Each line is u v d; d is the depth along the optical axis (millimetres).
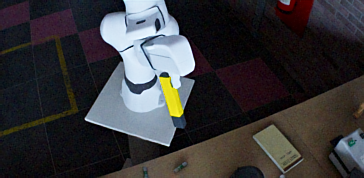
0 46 2932
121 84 1325
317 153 1169
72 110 2442
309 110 1318
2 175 1985
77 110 2445
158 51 711
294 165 1118
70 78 2674
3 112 2369
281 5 2420
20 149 2154
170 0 3577
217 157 1144
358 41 1984
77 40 3022
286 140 1190
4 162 2060
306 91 2709
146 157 1473
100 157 2183
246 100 2622
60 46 2951
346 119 1293
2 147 2144
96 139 2281
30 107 2429
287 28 2713
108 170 2119
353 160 1016
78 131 2315
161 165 1109
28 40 3004
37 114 2388
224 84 2730
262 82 2774
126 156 2206
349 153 1031
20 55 2846
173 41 660
